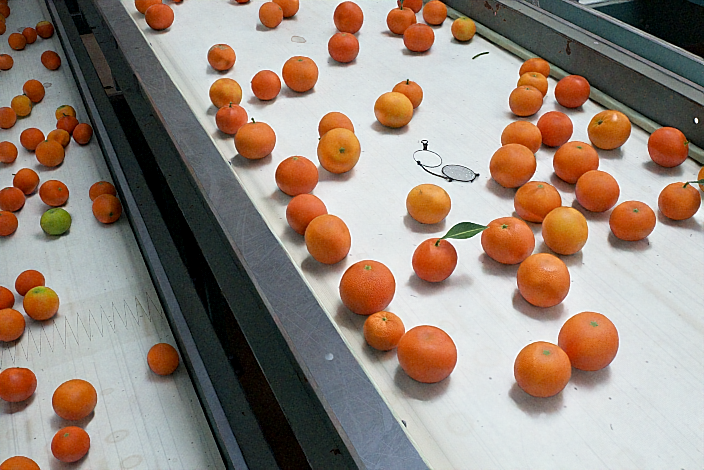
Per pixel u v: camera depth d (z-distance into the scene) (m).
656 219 0.875
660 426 0.618
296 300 0.693
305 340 0.648
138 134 2.424
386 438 0.560
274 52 1.315
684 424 0.620
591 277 0.785
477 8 1.388
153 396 1.019
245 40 1.365
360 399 0.592
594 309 0.742
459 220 0.874
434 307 0.746
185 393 1.023
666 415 0.628
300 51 1.318
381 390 0.654
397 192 0.926
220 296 2.098
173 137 0.974
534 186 0.850
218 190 0.854
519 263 0.805
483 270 0.795
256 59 1.288
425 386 0.658
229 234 0.787
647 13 3.237
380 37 1.375
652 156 0.966
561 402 0.641
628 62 1.085
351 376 0.613
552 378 0.618
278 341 0.889
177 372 1.057
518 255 0.774
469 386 0.657
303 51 1.318
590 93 1.143
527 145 0.969
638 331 0.715
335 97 1.158
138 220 1.250
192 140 0.955
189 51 1.321
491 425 0.621
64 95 1.863
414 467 0.538
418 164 0.982
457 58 1.290
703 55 4.478
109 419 0.985
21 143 1.593
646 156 1.002
